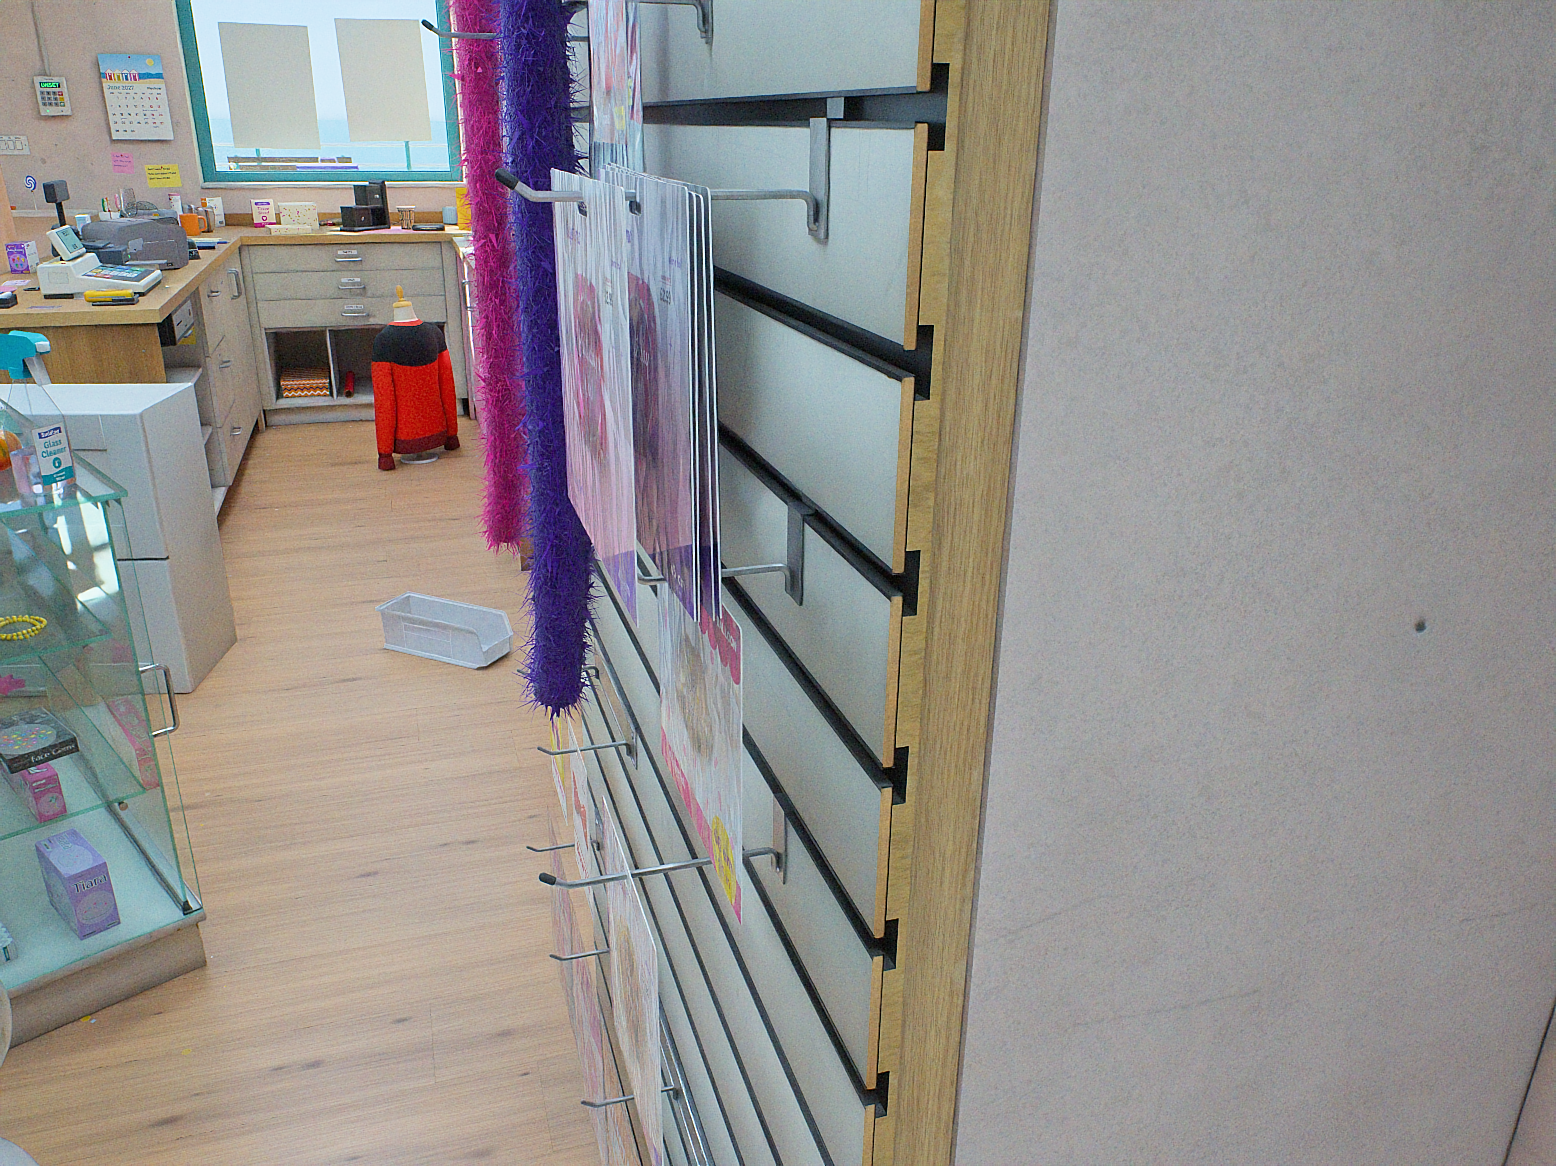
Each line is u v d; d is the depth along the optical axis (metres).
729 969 0.933
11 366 1.730
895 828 0.580
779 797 0.744
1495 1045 0.828
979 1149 0.701
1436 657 0.671
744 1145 0.947
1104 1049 0.703
